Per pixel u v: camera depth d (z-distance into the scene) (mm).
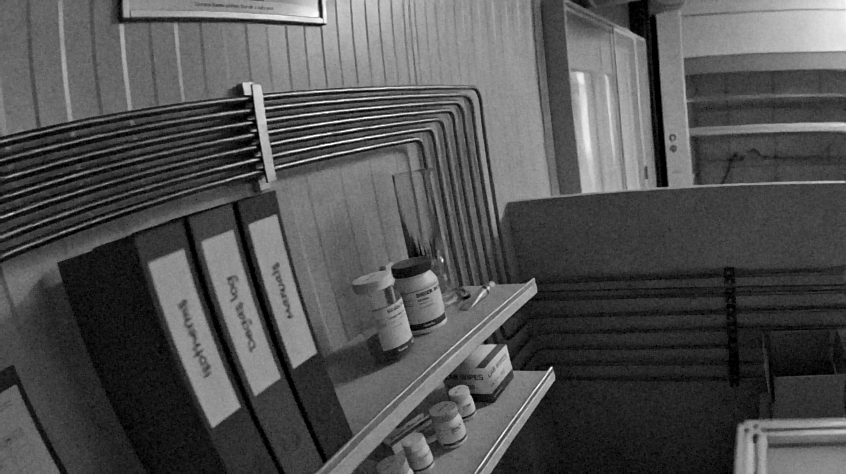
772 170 4351
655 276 1542
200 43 452
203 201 506
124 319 285
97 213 333
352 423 569
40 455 238
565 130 1816
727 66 3336
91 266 268
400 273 796
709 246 1523
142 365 304
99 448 326
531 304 1644
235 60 524
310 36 674
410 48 976
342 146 804
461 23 1172
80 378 310
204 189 484
